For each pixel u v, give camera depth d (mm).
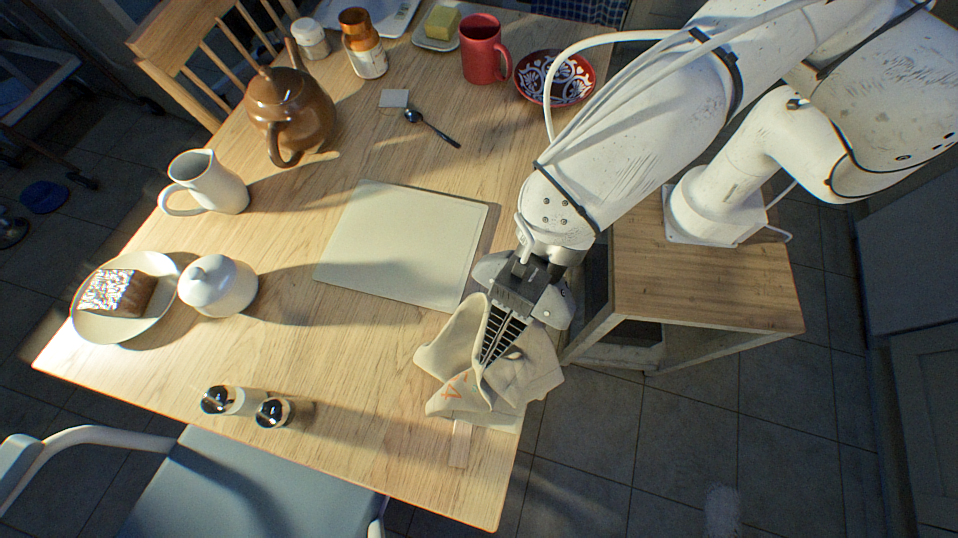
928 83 248
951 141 271
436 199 630
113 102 1761
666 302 630
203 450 570
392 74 766
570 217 281
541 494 1090
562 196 278
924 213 1108
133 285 528
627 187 260
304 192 643
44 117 1678
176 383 511
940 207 1067
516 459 1128
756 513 1068
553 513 1070
